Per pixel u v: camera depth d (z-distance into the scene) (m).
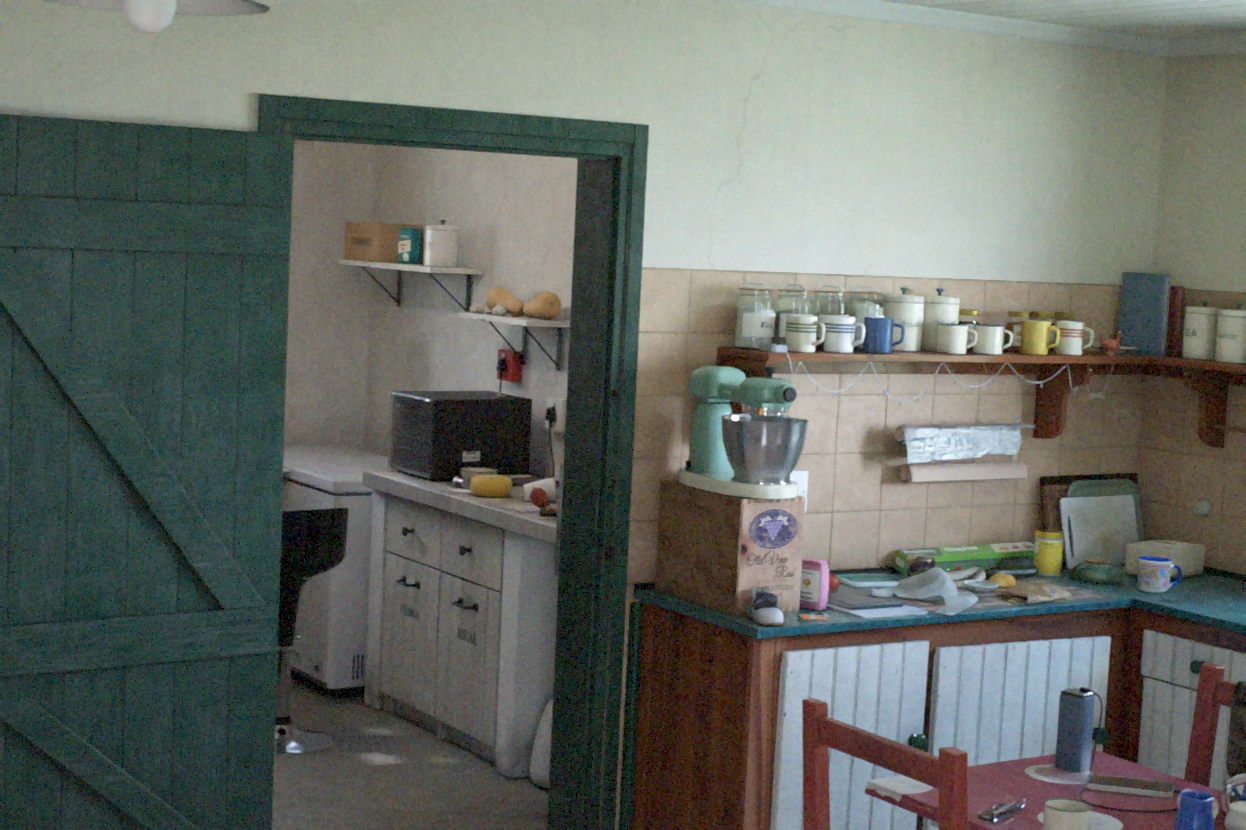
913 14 5.655
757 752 4.993
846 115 5.597
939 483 5.915
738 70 5.387
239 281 4.638
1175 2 5.252
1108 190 6.165
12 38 4.361
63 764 4.483
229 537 4.689
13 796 4.440
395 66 4.853
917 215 5.770
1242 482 6.008
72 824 4.529
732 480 5.117
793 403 5.597
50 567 4.439
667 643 5.276
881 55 5.641
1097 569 5.832
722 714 5.067
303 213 8.735
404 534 7.341
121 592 4.544
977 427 5.845
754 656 4.957
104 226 4.412
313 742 7.075
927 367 5.820
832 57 5.551
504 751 6.806
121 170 4.442
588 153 5.161
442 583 7.180
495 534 6.852
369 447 8.962
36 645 4.417
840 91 5.577
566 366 7.538
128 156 4.449
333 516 6.961
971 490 5.987
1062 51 6.005
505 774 6.801
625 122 5.216
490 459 7.491
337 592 7.744
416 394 7.513
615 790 5.396
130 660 4.552
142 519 4.556
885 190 5.698
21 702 4.411
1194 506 6.101
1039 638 5.472
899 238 5.743
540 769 6.659
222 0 2.358
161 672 4.622
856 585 5.574
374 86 4.830
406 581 7.419
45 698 4.462
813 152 5.549
